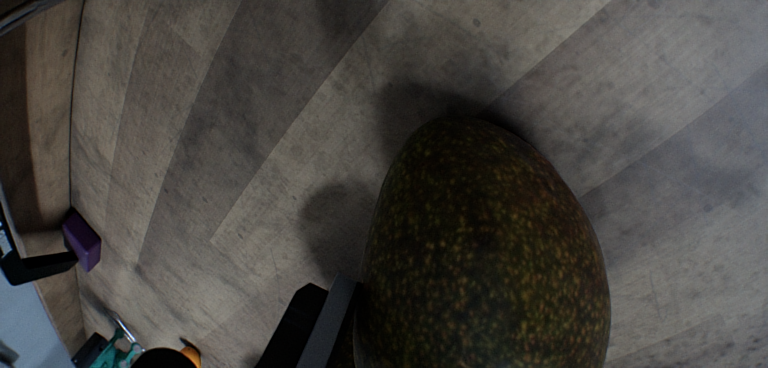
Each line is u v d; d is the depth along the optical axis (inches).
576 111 4.67
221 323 12.64
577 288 3.49
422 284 3.63
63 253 13.63
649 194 4.74
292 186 7.50
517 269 3.45
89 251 13.52
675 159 4.33
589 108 4.58
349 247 7.75
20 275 9.98
